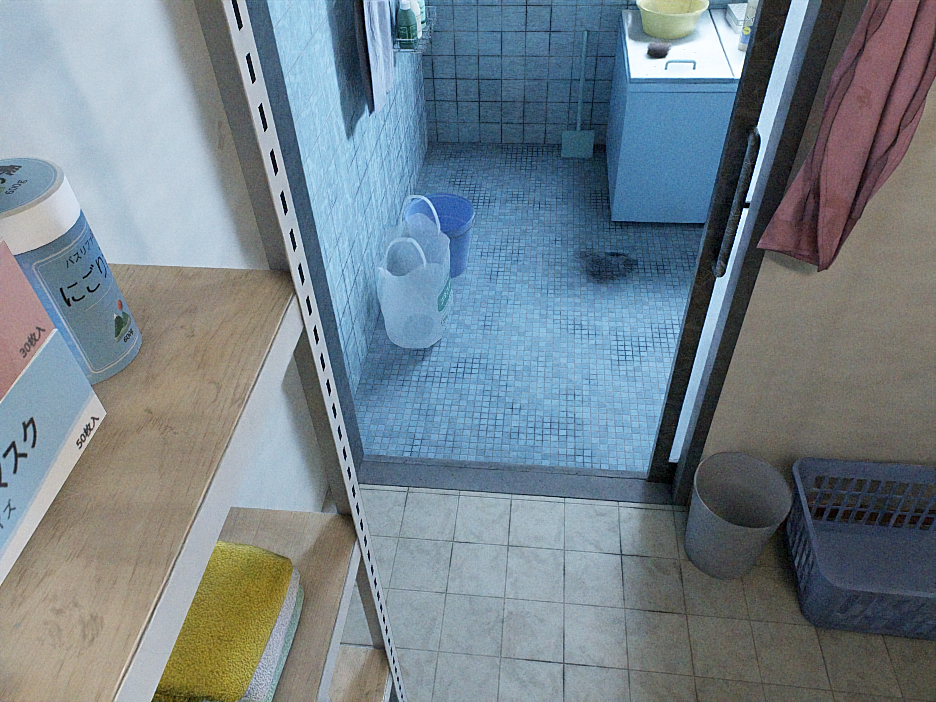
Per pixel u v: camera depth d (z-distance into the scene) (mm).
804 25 1180
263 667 772
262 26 1288
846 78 1110
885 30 1062
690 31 2853
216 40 540
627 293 2727
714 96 2622
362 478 2142
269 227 654
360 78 2272
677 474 1998
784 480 1763
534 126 3531
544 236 3016
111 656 420
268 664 777
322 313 1716
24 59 829
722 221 1472
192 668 729
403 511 2057
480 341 2562
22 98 828
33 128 847
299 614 862
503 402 2346
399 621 1822
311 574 906
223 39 539
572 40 3233
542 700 1674
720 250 1467
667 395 1839
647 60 2712
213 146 1295
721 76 2586
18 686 410
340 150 2087
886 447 1791
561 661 1736
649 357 2474
